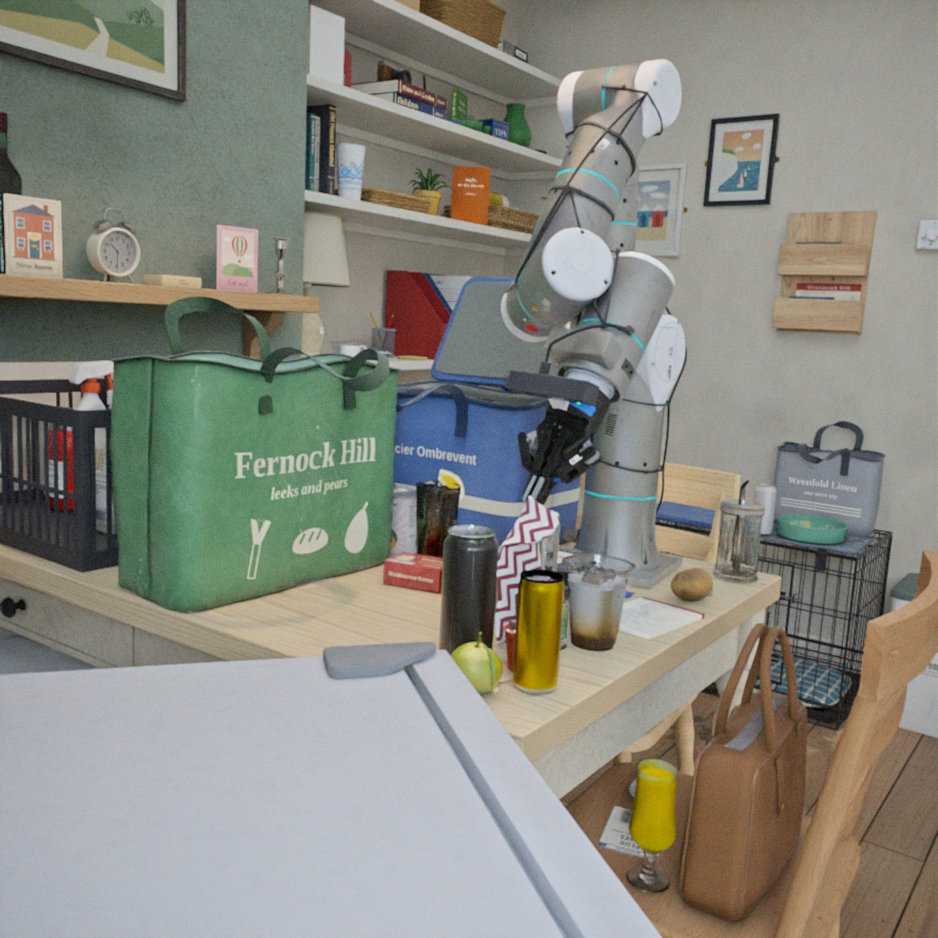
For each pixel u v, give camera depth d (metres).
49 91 1.912
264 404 1.316
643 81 1.422
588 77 1.490
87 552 1.444
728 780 1.133
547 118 3.743
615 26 3.539
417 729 0.715
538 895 0.519
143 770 0.632
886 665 0.971
